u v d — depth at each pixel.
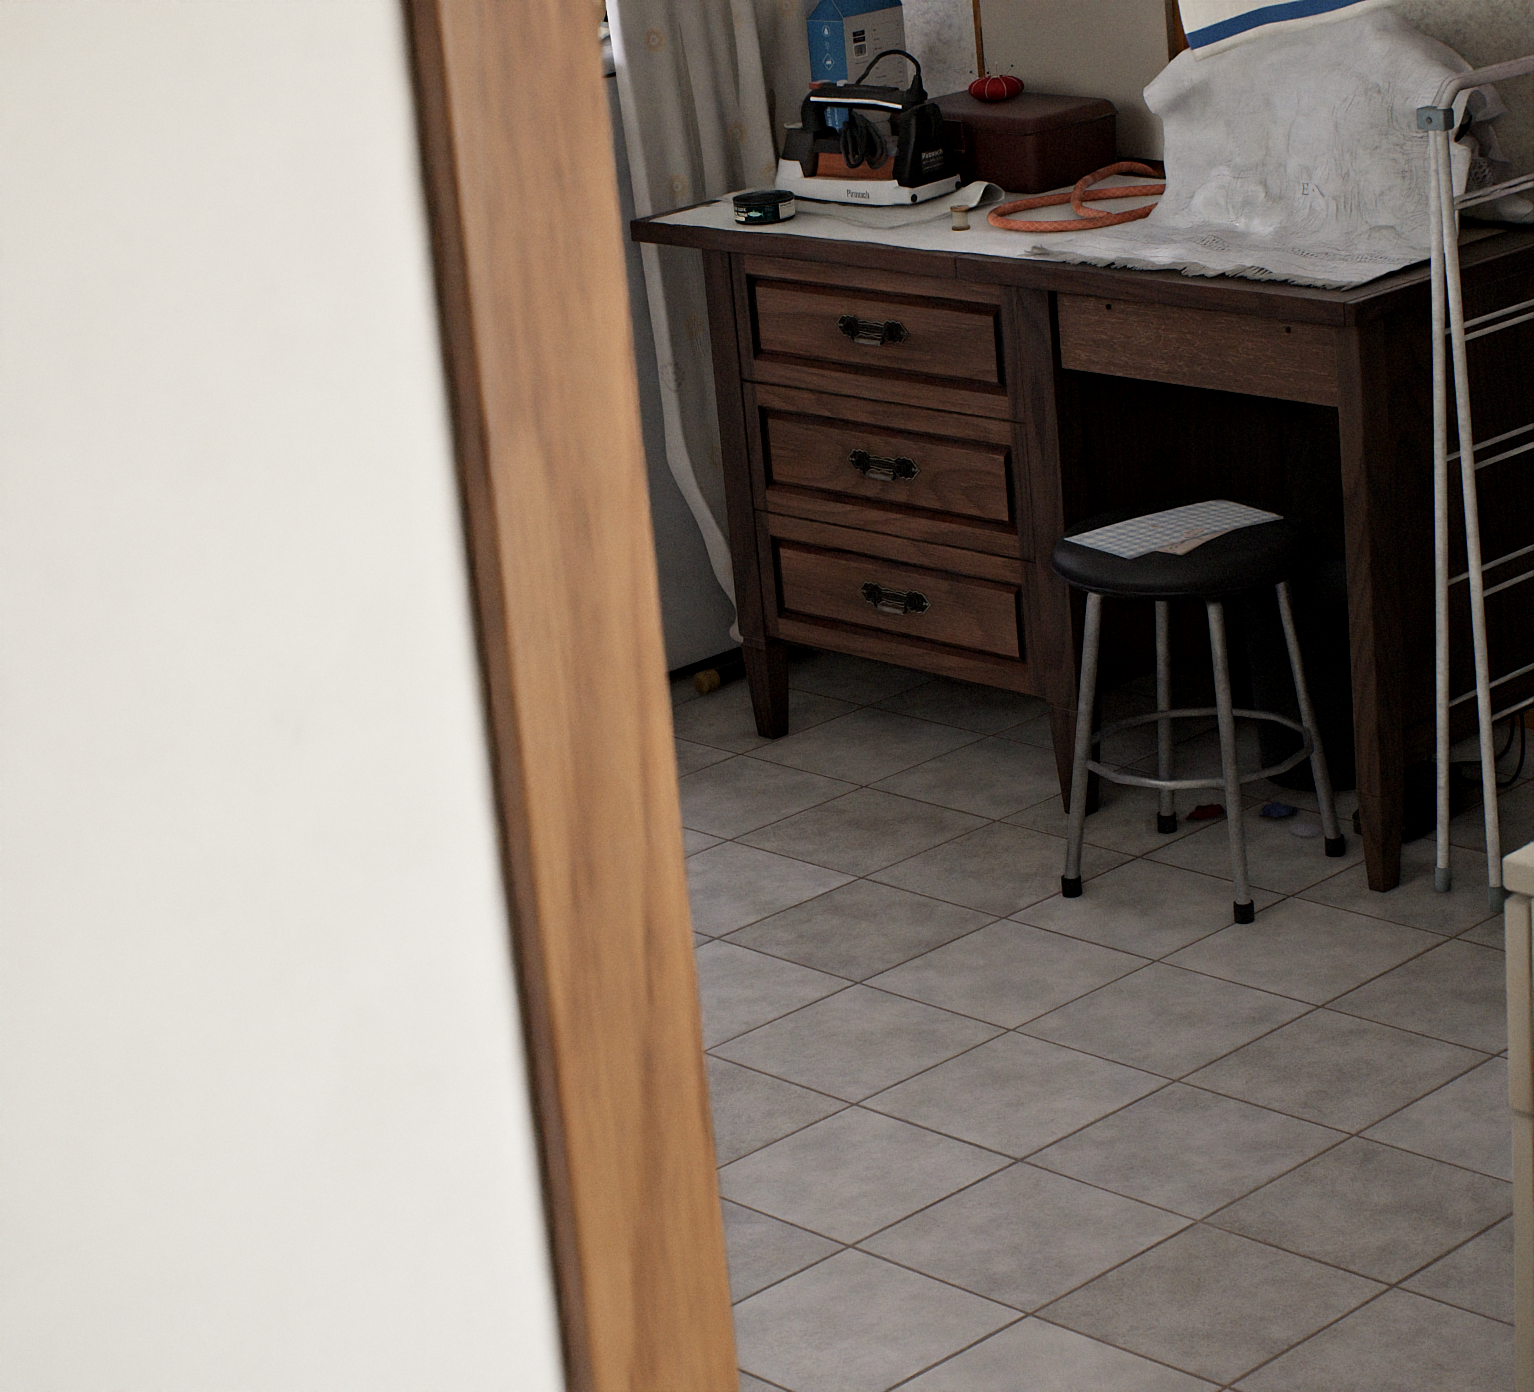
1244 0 3.084
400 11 1.038
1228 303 4.508
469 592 1.088
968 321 4.878
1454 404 4.560
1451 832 4.796
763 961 4.596
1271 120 4.743
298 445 1.039
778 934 4.679
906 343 4.976
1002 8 5.486
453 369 1.066
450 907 1.102
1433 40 4.656
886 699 5.543
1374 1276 3.642
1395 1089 4.059
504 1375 1.145
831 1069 4.261
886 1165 4.001
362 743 1.070
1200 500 4.730
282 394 1.032
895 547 5.098
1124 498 4.930
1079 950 4.535
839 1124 4.114
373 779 1.075
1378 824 4.583
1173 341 4.637
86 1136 1.026
